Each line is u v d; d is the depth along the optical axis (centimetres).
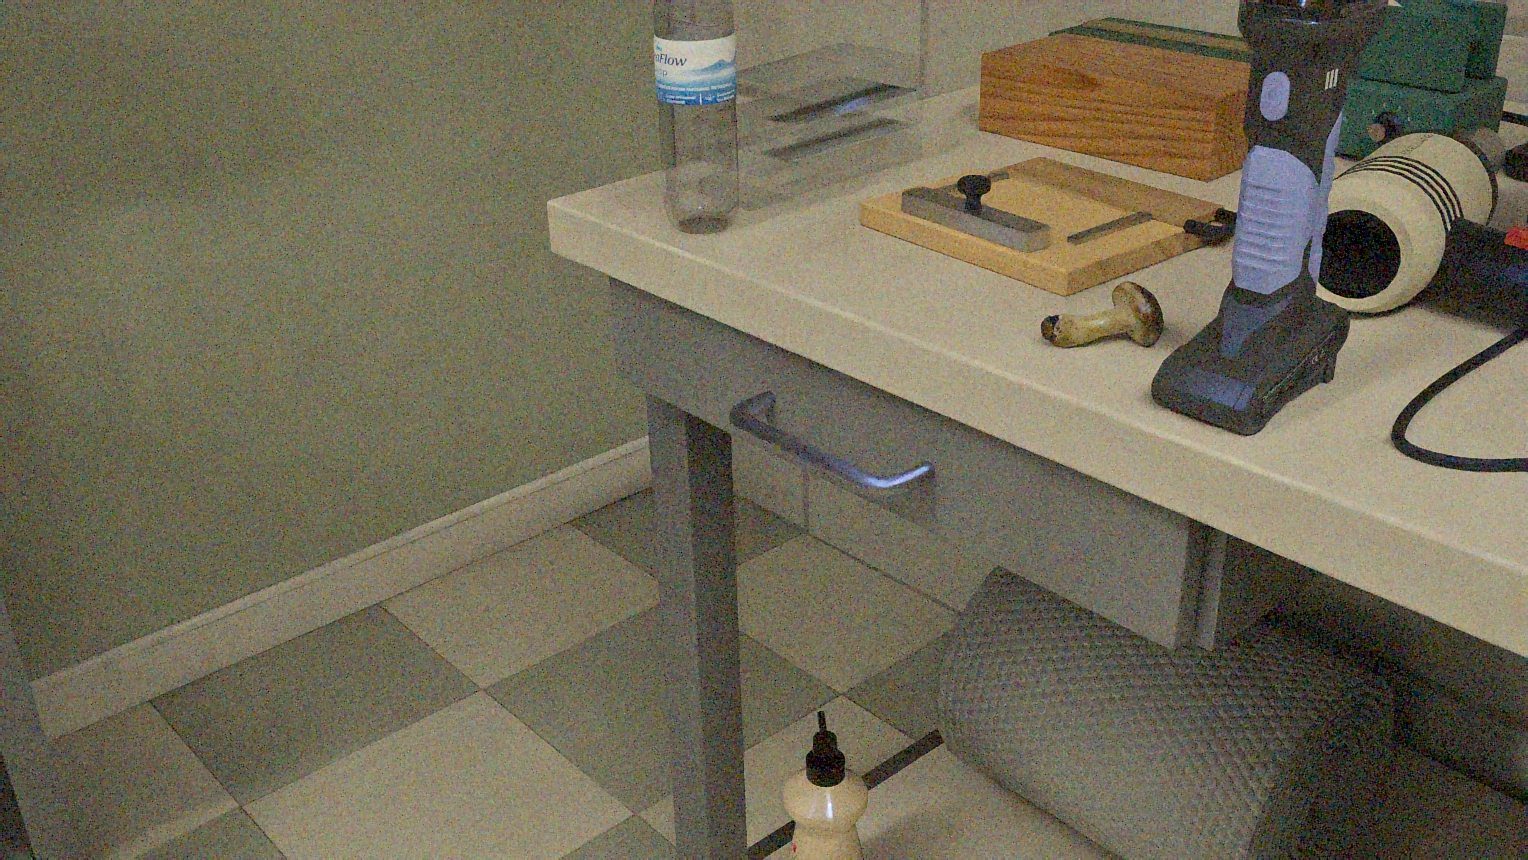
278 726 173.3
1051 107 107.7
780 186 102.2
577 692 177.6
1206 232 87.6
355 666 183.6
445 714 174.5
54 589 167.0
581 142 195.5
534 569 202.9
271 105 165.9
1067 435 71.7
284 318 175.2
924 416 80.5
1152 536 71.0
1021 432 74.0
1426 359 73.7
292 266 173.8
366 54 171.5
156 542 173.4
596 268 98.7
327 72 169.0
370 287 181.5
